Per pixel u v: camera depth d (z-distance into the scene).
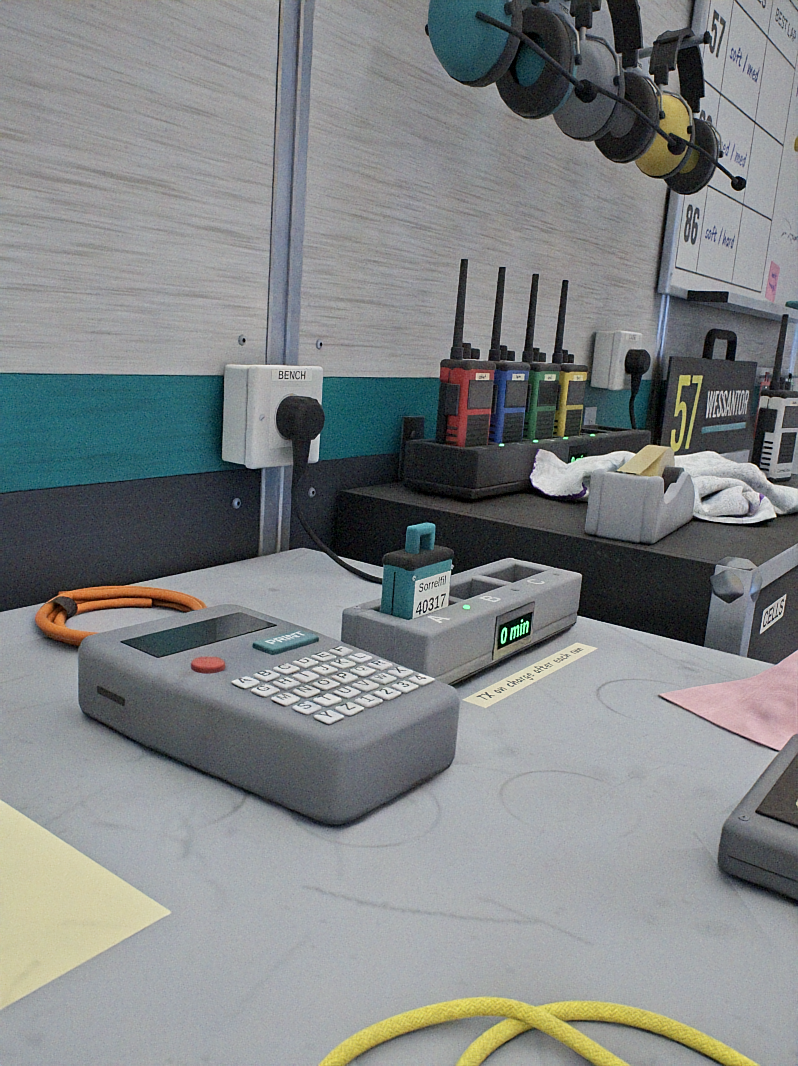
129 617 0.635
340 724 0.386
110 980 0.288
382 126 0.875
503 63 0.816
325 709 0.400
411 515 0.861
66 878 0.337
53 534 0.661
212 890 0.337
